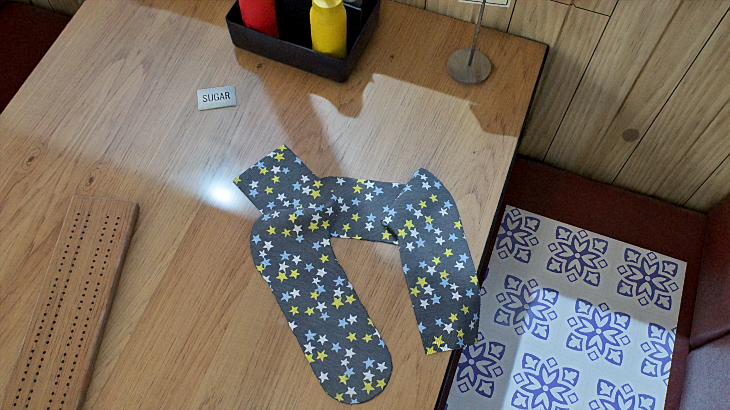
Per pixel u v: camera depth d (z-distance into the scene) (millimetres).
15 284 908
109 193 973
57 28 1490
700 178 1271
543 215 1301
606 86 1157
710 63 1041
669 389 1154
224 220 956
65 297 881
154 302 900
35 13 1509
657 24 1014
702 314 1156
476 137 1027
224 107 1044
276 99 1052
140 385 850
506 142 1023
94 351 854
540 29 1101
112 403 840
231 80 1067
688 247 1275
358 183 984
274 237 935
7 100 1401
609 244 1273
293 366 864
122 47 1093
